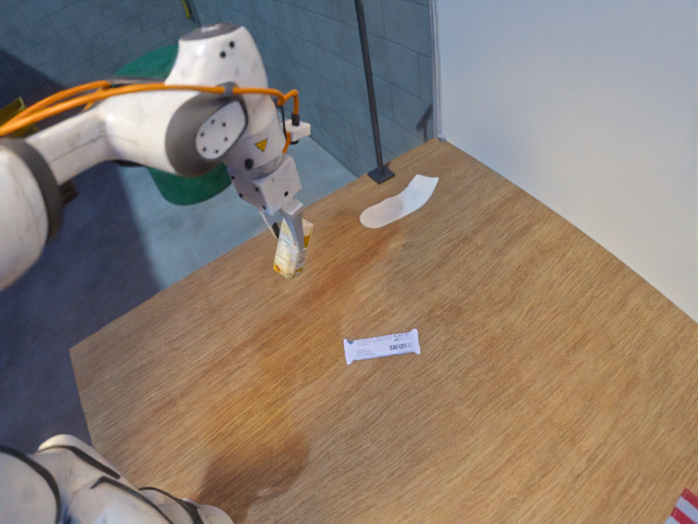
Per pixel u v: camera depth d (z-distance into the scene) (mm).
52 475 367
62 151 387
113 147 448
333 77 2201
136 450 848
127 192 2969
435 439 788
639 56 656
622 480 655
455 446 772
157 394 935
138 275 2397
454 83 1184
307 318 1015
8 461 333
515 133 1087
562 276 975
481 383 846
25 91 3450
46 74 3484
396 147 2027
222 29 413
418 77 1580
